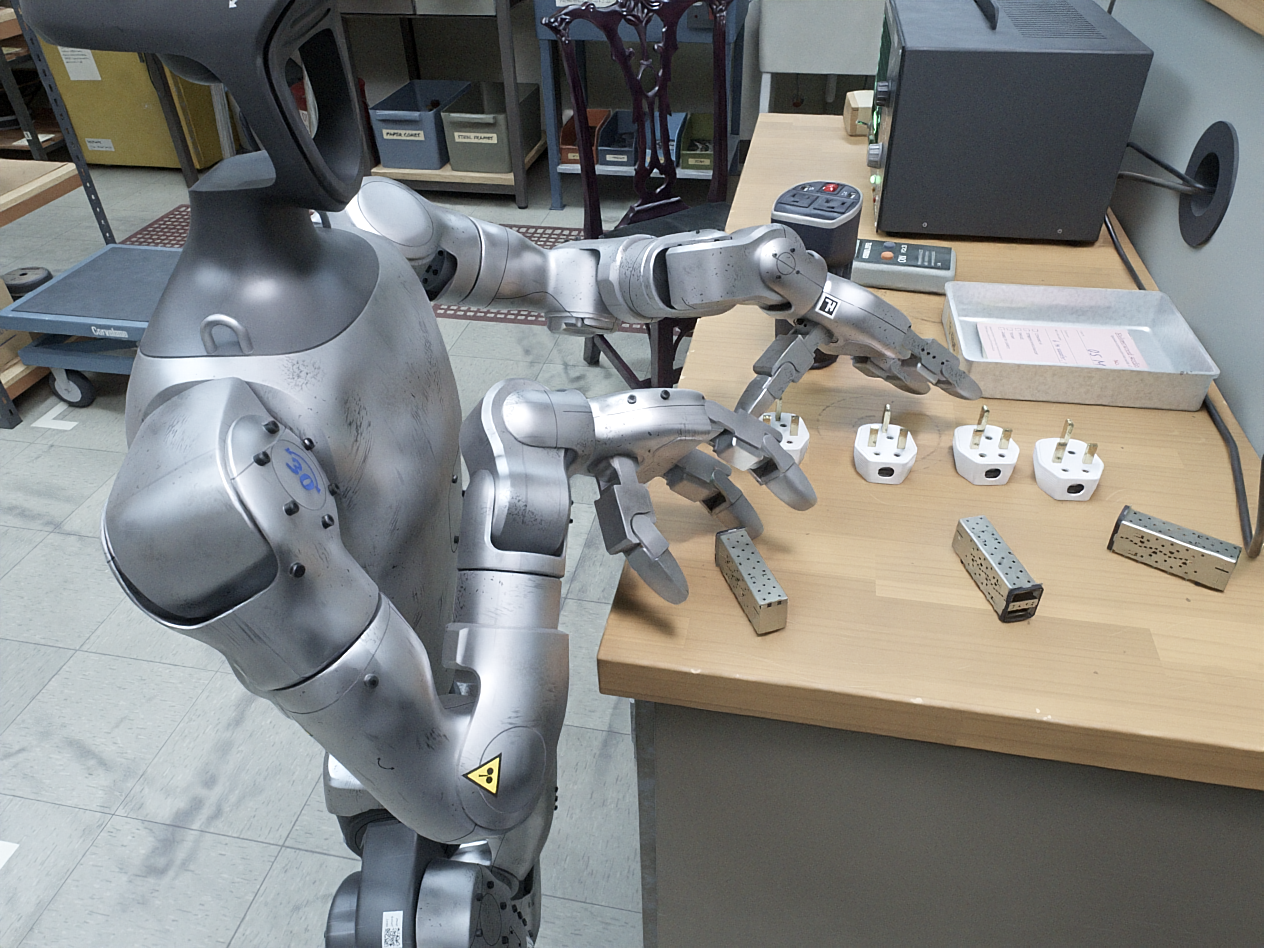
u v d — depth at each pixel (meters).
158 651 1.765
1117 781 0.555
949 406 0.784
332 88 0.458
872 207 1.158
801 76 3.738
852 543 0.645
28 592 1.905
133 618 1.837
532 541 0.492
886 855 0.649
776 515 0.672
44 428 2.405
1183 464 0.711
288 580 0.371
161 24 0.355
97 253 2.563
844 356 0.857
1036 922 0.663
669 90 3.874
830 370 0.837
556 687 0.479
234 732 1.607
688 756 0.625
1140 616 0.583
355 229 0.554
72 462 2.278
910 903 0.680
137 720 1.633
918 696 0.536
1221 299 0.819
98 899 1.367
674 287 0.624
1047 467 0.676
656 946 0.843
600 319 0.715
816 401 0.795
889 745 0.577
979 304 0.898
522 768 0.456
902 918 0.695
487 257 0.650
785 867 0.684
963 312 0.906
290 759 1.560
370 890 0.639
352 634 0.394
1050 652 0.561
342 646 0.391
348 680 0.395
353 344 0.454
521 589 0.474
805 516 0.670
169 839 1.444
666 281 0.659
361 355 0.456
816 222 0.725
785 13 3.074
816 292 0.643
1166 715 0.521
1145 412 0.771
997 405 0.784
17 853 1.430
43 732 1.616
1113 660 0.555
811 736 0.586
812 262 0.641
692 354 0.866
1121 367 0.754
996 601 0.585
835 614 0.590
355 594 0.401
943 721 0.539
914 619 0.585
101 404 2.496
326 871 1.395
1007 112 0.966
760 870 0.694
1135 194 1.067
